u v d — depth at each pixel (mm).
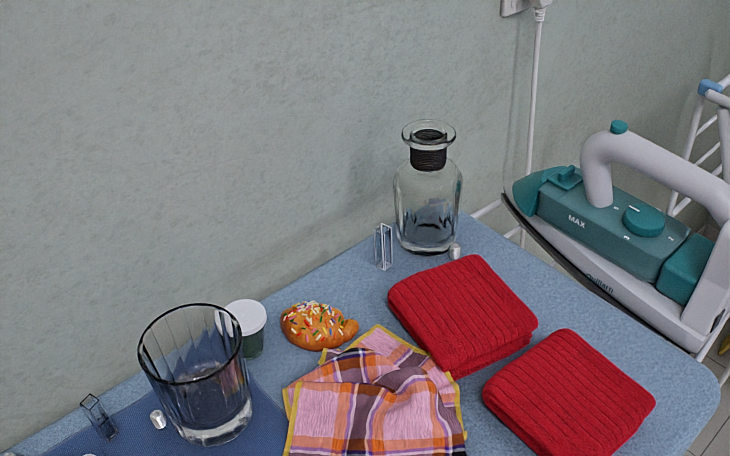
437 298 531
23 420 528
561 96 866
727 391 1449
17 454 471
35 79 401
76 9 396
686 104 1234
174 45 458
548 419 432
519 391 451
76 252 488
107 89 440
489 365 516
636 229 554
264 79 528
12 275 458
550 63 807
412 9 599
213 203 558
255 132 550
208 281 599
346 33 561
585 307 557
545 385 452
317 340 535
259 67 519
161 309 577
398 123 668
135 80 451
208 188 546
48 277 481
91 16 405
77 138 443
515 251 622
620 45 915
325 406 479
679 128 1269
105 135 457
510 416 447
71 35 403
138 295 551
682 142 1325
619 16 871
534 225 656
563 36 797
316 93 574
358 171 663
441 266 561
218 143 530
